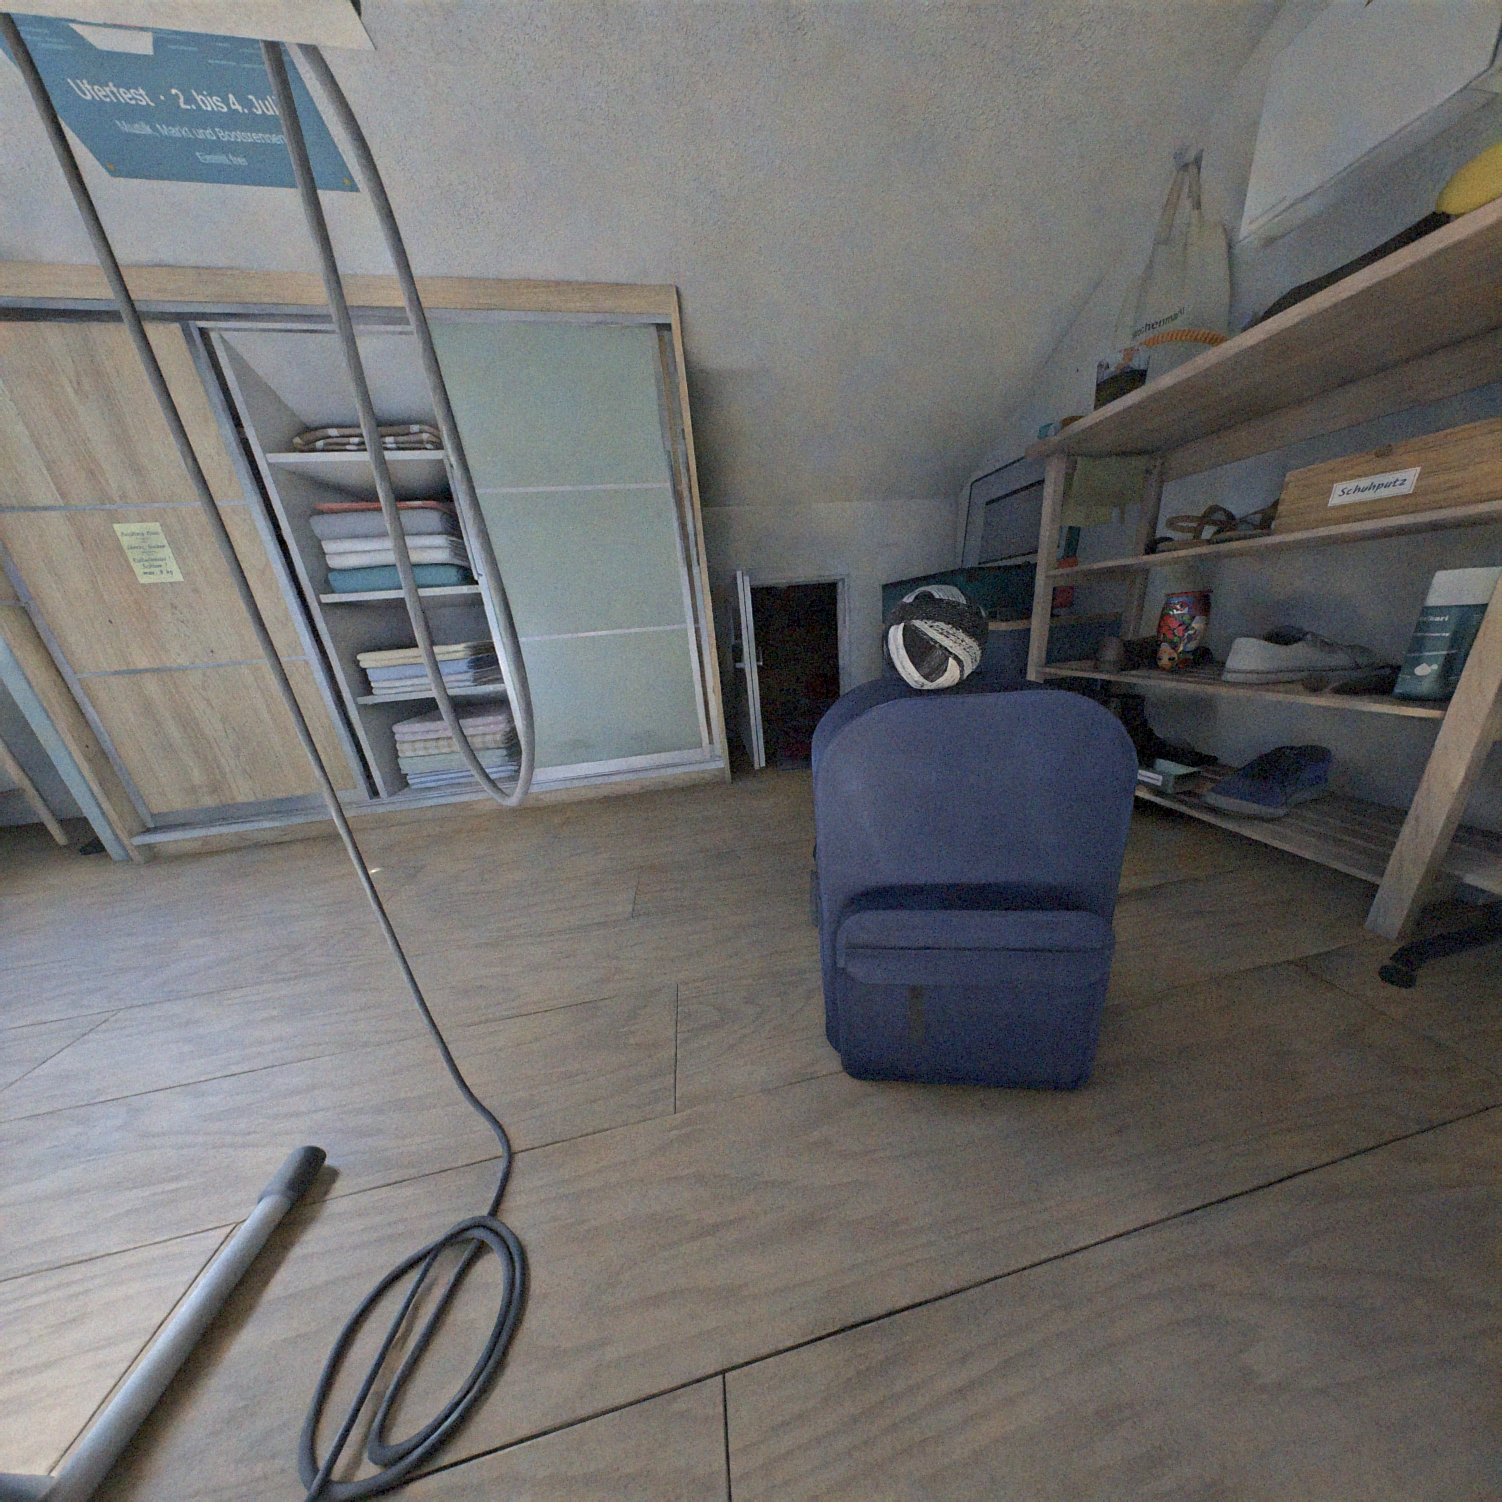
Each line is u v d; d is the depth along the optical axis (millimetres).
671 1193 426
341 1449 298
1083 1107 469
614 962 732
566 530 1234
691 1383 320
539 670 1322
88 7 239
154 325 1001
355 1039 626
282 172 859
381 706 1422
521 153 884
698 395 1393
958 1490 271
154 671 1175
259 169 851
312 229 334
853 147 947
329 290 345
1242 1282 343
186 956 837
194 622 1163
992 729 399
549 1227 408
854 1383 312
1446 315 633
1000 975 437
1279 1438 279
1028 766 402
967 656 388
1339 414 845
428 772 1450
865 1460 283
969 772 411
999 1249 371
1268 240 903
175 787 1259
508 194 933
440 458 1194
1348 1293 334
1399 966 605
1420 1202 378
